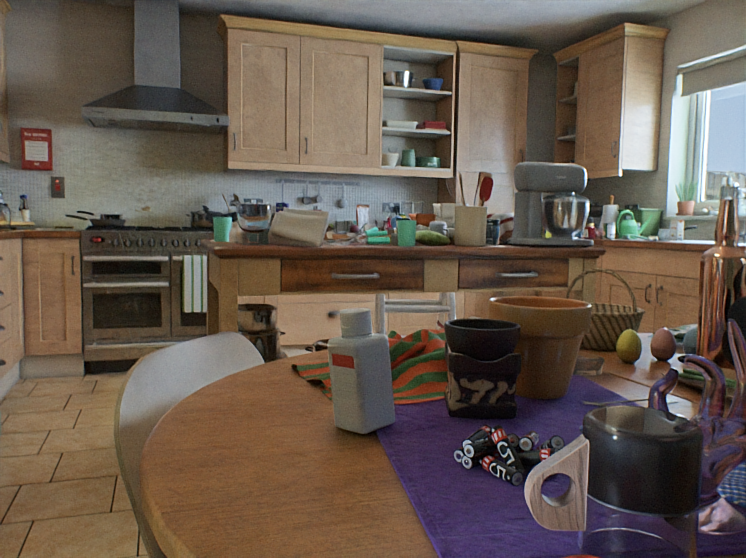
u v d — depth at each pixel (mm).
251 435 726
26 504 2219
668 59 4480
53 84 4371
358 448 690
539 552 467
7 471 2506
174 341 4173
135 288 4072
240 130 4452
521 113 5086
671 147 4475
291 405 848
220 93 4712
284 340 4399
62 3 4348
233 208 4805
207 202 4743
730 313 1006
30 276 3884
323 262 2355
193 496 562
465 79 4915
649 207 4662
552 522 461
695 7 4250
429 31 4926
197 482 592
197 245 4156
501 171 5073
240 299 4284
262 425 762
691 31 4284
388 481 602
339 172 4696
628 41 4414
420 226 2643
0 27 4108
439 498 557
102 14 4429
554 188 2668
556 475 613
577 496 459
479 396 787
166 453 665
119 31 4470
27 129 4297
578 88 4903
